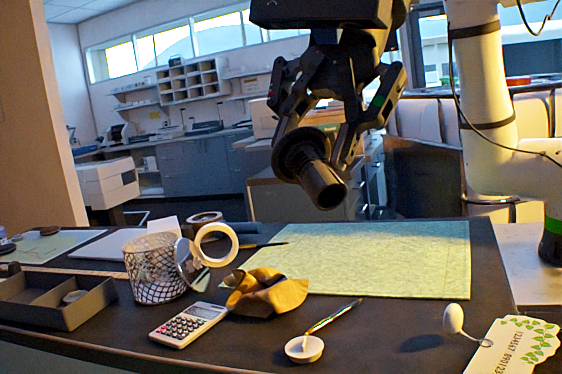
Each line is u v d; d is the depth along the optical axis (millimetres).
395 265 816
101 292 823
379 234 997
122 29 6203
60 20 6067
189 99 5723
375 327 625
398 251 880
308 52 411
